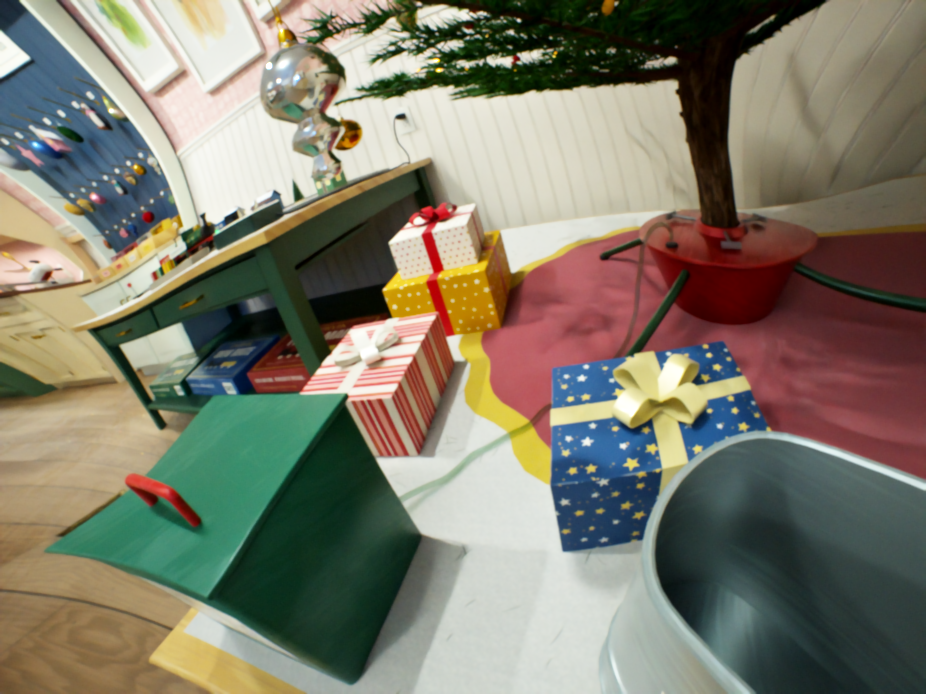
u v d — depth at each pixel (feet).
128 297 6.126
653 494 0.941
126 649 2.097
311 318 2.775
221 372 4.061
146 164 5.697
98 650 2.170
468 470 1.593
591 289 2.667
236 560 0.613
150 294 3.015
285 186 5.461
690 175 3.861
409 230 2.653
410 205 5.173
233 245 2.384
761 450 0.454
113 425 5.840
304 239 2.806
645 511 0.982
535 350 2.215
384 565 1.104
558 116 4.023
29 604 2.724
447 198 4.998
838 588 0.489
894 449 1.000
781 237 1.627
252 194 5.671
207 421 1.147
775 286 1.579
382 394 1.627
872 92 3.063
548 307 2.610
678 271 1.869
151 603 2.299
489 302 2.465
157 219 6.395
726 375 1.068
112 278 6.030
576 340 2.184
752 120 3.261
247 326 6.205
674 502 0.477
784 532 0.505
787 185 3.468
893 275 1.757
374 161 4.941
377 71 4.159
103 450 4.966
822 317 1.597
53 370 9.448
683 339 1.887
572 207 4.616
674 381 1.066
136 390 4.578
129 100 4.942
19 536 3.591
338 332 3.958
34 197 7.310
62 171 6.404
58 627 2.436
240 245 2.359
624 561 1.020
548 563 1.117
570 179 4.432
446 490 1.528
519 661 0.821
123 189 5.993
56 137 5.772
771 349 1.543
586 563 1.069
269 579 0.684
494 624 0.961
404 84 1.557
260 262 2.493
